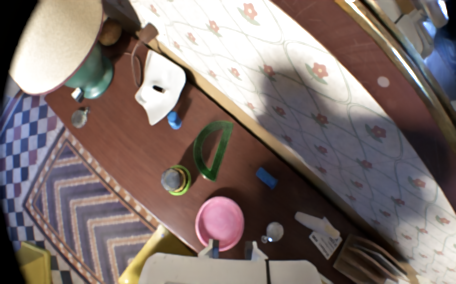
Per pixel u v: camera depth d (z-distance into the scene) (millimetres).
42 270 925
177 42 400
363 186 368
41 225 1018
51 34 212
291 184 545
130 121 482
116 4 419
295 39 208
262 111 412
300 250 528
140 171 474
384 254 462
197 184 498
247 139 536
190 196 491
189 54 413
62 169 1104
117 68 489
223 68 370
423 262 433
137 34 513
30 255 889
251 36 250
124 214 1167
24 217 990
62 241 1045
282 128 414
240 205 512
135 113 487
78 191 1116
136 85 461
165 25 366
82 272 1051
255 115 452
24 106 1070
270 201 528
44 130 1100
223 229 489
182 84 457
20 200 994
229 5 225
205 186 501
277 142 498
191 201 490
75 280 1033
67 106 448
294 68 248
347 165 350
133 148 476
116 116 476
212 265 199
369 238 615
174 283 170
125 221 1163
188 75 527
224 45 306
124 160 469
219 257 486
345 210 559
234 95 439
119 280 1092
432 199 237
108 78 467
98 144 458
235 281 183
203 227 479
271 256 511
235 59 320
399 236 424
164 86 494
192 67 461
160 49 499
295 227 533
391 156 244
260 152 539
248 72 327
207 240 471
